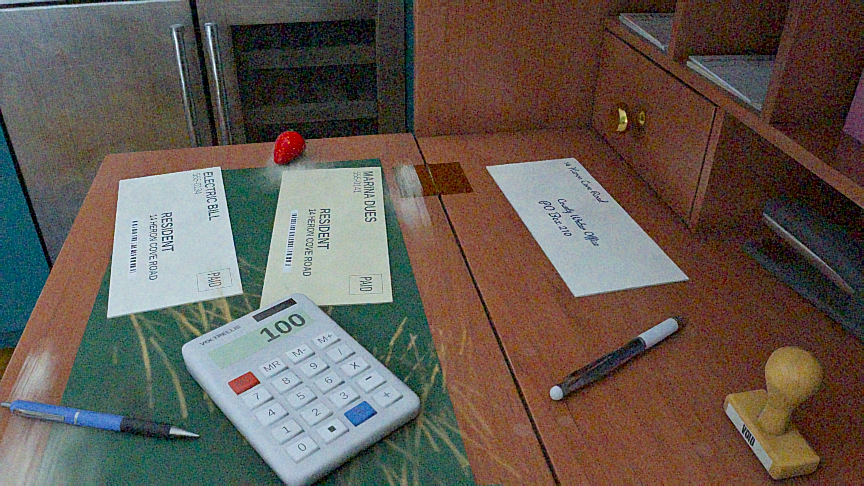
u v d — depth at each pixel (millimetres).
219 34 1257
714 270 593
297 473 390
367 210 668
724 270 593
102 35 1217
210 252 603
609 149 799
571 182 723
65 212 1384
